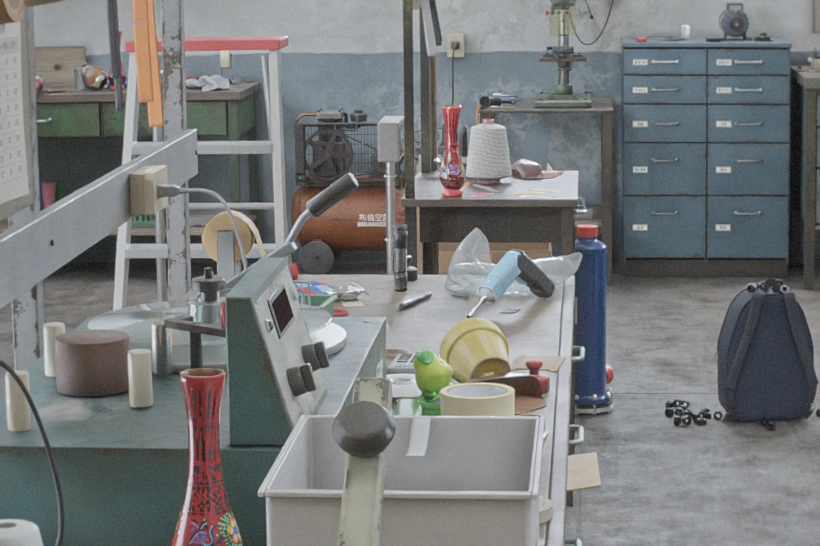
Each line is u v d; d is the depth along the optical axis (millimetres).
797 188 9178
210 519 2242
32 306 3150
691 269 9043
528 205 5462
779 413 6468
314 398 2592
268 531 2024
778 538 5266
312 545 2020
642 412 6628
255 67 9439
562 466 2835
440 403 2990
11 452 2439
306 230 9174
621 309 8339
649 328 7954
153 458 2426
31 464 2440
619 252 9440
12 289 2935
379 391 1810
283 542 2022
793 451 6114
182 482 2428
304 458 2276
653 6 9245
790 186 9325
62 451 2434
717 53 8850
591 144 9370
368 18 9360
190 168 4268
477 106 9128
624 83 8905
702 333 7845
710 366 7277
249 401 2415
